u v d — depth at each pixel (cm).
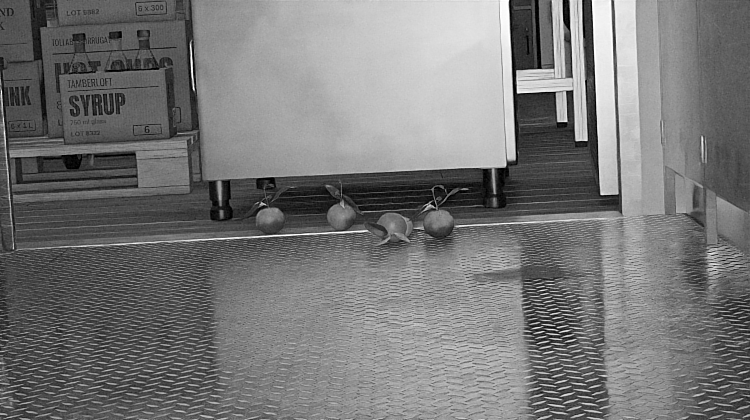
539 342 233.1
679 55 335.8
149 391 215.3
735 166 285.7
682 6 329.4
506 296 272.0
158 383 219.9
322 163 394.1
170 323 264.1
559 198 407.6
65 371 231.1
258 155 395.2
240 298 284.6
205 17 392.5
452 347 232.9
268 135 394.4
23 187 503.7
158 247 357.0
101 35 505.1
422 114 390.9
